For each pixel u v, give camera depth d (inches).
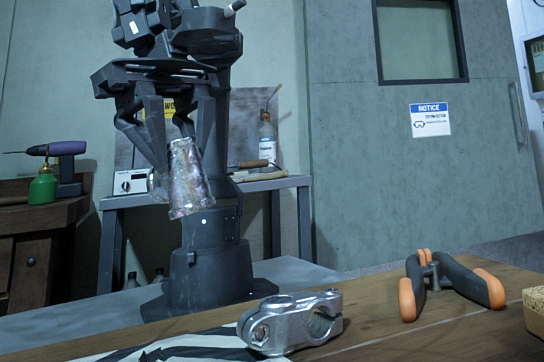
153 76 20.44
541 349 12.96
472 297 17.10
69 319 29.59
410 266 19.30
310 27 99.65
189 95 22.33
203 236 30.98
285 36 100.17
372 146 97.46
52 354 15.95
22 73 79.42
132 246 78.55
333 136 94.73
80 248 75.69
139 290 35.06
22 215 55.27
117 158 80.96
